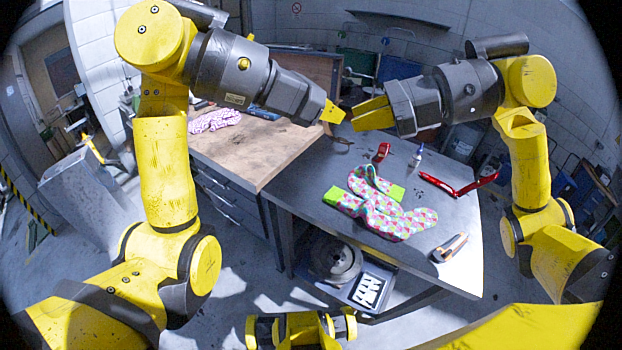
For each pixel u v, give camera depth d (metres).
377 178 0.601
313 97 0.210
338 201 0.526
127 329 0.093
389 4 1.821
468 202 0.534
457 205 0.525
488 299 0.945
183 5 0.141
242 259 1.276
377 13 1.760
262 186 0.616
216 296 1.061
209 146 0.738
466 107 0.185
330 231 0.487
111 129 1.488
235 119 0.911
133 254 0.174
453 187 0.588
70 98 2.318
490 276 1.076
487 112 0.181
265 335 0.763
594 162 0.893
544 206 0.178
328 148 0.736
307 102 0.210
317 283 1.019
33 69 1.247
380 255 0.430
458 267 0.374
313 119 0.224
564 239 0.108
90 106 2.418
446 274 0.365
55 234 1.091
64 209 0.781
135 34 0.104
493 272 1.095
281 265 1.151
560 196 1.309
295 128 0.849
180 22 0.120
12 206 1.133
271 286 1.144
